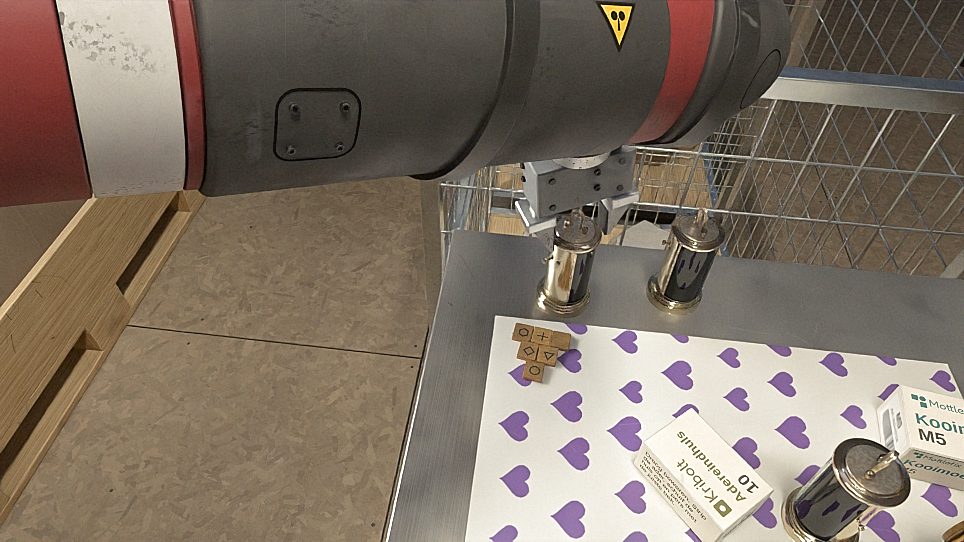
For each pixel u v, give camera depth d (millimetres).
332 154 206
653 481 544
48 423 1479
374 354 1657
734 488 507
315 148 200
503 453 565
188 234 1934
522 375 621
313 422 1522
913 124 2425
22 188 172
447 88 210
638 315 676
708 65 280
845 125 2409
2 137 157
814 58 2741
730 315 680
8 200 177
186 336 1680
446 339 649
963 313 690
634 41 249
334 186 2099
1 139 157
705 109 297
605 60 243
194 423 1512
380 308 1760
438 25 202
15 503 1374
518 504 535
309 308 1754
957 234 756
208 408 1540
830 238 1993
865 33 2905
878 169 703
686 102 290
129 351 1644
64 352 1476
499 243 743
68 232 1453
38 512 1363
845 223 763
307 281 1819
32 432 1463
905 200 2125
